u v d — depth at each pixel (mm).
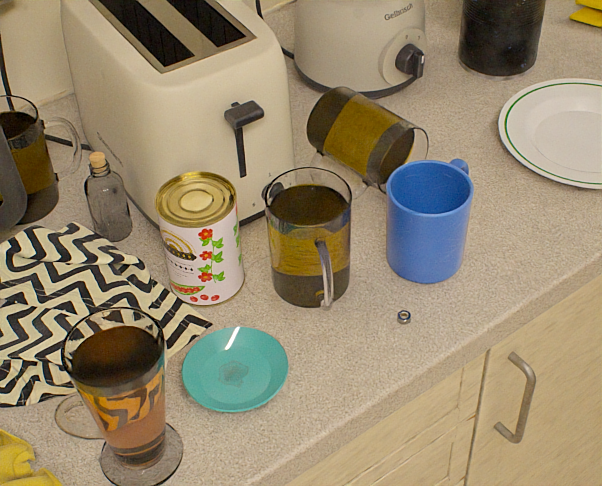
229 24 927
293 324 899
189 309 912
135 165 947
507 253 961
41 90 1145
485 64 1162
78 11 943
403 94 1157
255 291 930
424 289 928
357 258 960
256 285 936
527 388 1001
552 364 1106
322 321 901
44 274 925
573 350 1123
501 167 1056
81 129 1119
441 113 1128
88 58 937
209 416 827
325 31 1088
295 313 909
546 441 1253
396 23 1083
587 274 966
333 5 1075
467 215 888
